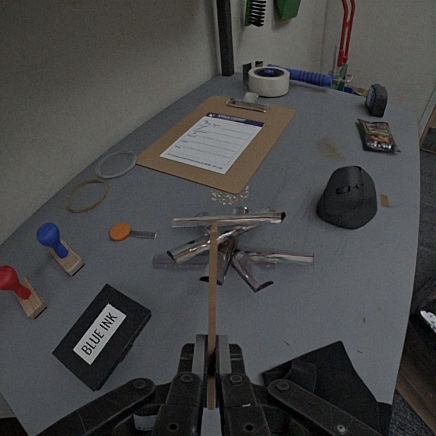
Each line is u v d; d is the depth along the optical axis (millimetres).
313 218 384
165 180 466
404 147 491
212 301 127
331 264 331
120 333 277
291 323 286
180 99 692
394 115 584
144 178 475
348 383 220
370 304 288
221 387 97
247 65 709
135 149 543
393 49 1583
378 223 367
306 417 77
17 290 290
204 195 433
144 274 343
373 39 1610
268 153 496
